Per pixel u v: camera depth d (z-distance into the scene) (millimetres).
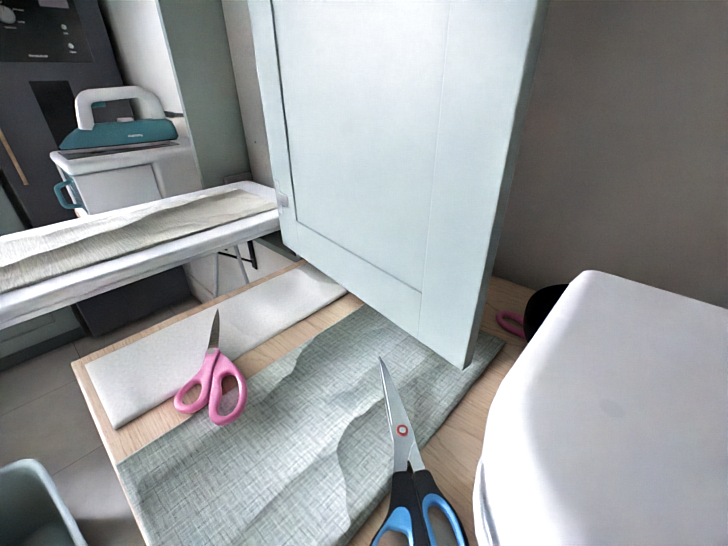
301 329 461
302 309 496
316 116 433
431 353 417
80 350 1613
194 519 259
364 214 423
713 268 387
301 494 275
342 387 372
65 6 1199
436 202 321
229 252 1401
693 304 228
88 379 384
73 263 517
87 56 1289
